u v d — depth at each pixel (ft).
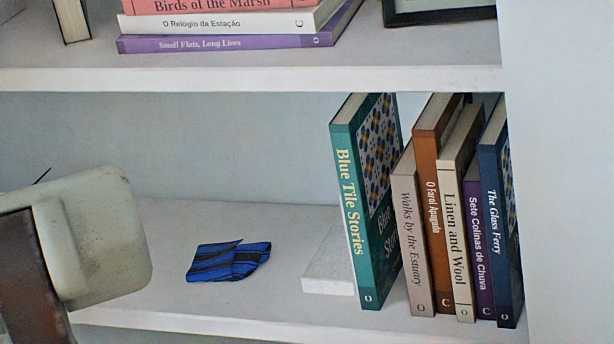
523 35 2.846
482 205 3.835
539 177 3.031
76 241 2.589
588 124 2.905
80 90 4.044
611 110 2.864
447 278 4.055
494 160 3.686
